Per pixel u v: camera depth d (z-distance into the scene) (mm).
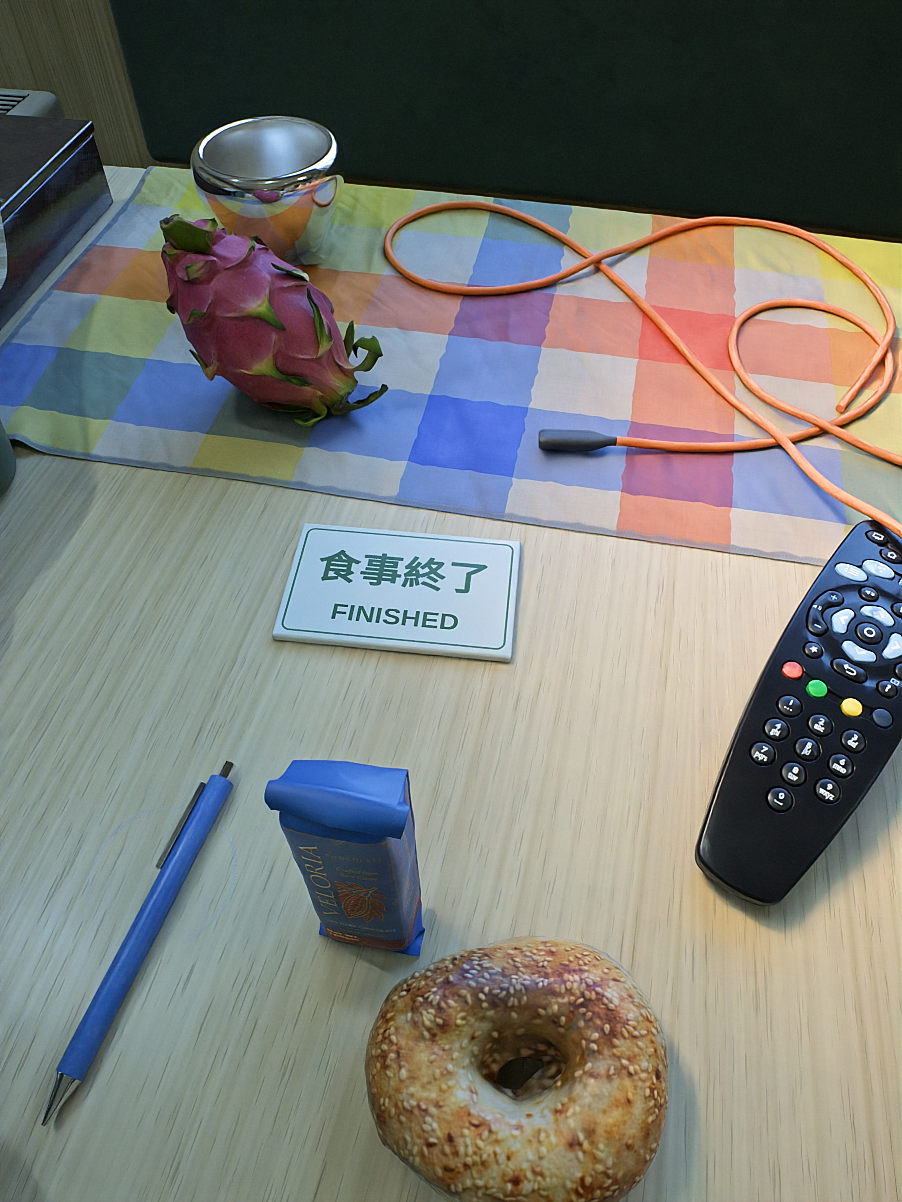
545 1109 260
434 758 365
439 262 588
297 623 401
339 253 596
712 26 872
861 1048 296
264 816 350
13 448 481
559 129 987
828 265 586
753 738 344
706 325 544
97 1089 290
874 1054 295
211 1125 284
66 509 453
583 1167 248
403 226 616
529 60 935
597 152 999
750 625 405
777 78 897
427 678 389
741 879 318
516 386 509
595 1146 250
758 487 458
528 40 919
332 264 587
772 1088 289
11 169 553
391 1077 266
